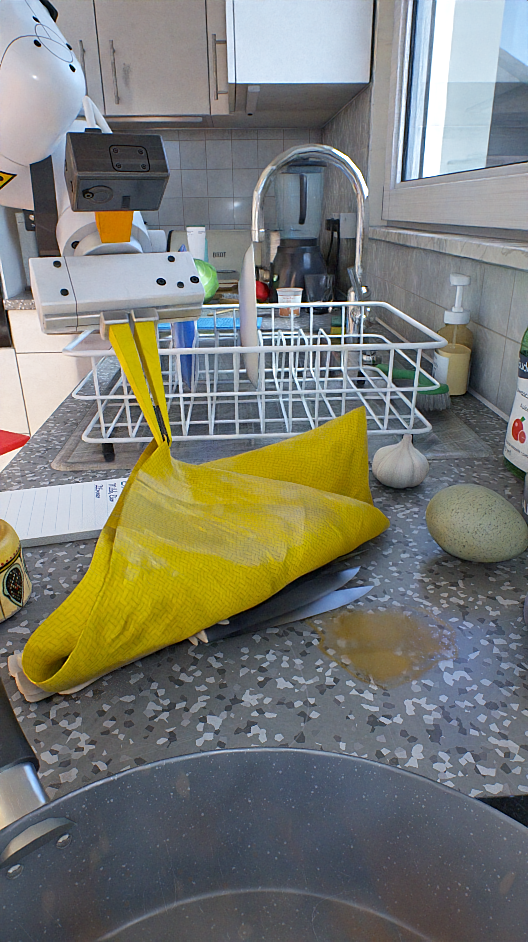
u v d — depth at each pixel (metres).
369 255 1.570
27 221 1.915
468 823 0.223
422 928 0.224
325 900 0.235
